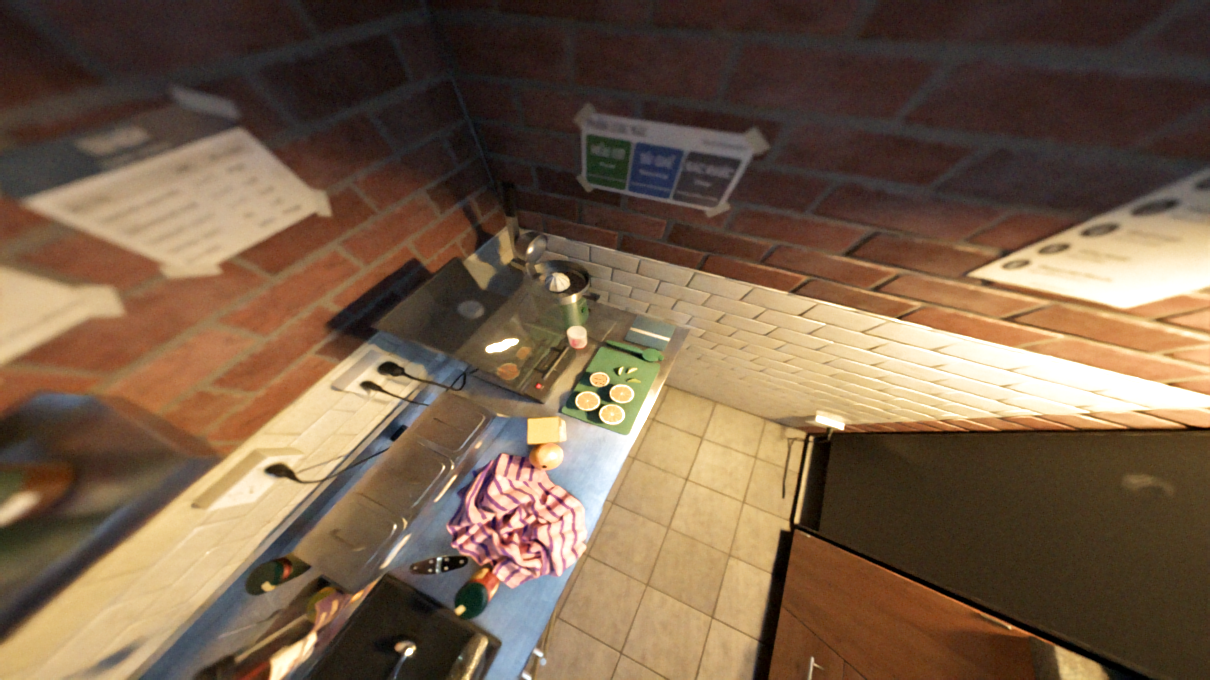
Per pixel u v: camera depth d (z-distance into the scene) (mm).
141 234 295
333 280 483
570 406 837
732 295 741
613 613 1215
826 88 333
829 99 340
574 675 1119
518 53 416
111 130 254
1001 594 681
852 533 1074
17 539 243
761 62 333
